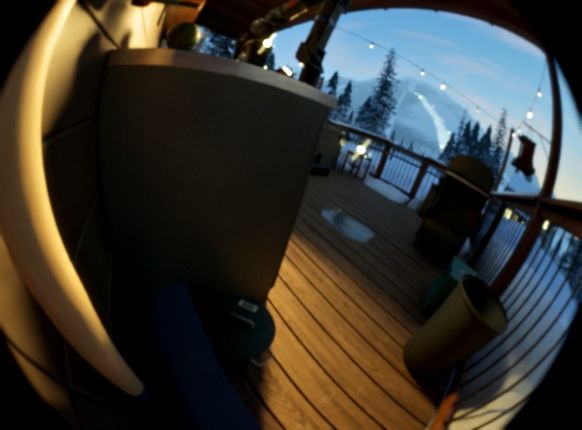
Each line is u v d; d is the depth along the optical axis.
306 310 0.893
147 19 0.291
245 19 2.288
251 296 0.784
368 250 1.525
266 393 0.474
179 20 0.656
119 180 0.297
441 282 0.928
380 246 1.634
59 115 0.084
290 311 0.854
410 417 0.339
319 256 1.306
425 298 1.096
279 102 0.422
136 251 0.389
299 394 0.489
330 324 0.825
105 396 0.065
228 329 0.456
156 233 0.406
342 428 0.352
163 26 0.705
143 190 0.341
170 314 0.243
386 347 0.720
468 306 0.422
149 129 0.292
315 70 0.440
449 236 1.448
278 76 0.382
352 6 1.170
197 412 0.126
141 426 0.081
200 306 0.631
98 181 0.264
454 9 0.439
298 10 0.418
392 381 0.540
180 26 0.207
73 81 0.088
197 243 0.494
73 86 0.093
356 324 0.844
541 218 0.361
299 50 0.425
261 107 0.405
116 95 0.215
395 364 0.625
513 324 0.387
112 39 0.144
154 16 0.355
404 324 0.864
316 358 0.648
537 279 0.944
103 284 0.226
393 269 1.351
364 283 1.146
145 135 0.292
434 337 0.529
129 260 0.385
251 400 0.436
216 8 1.904
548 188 0.303
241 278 0.680
